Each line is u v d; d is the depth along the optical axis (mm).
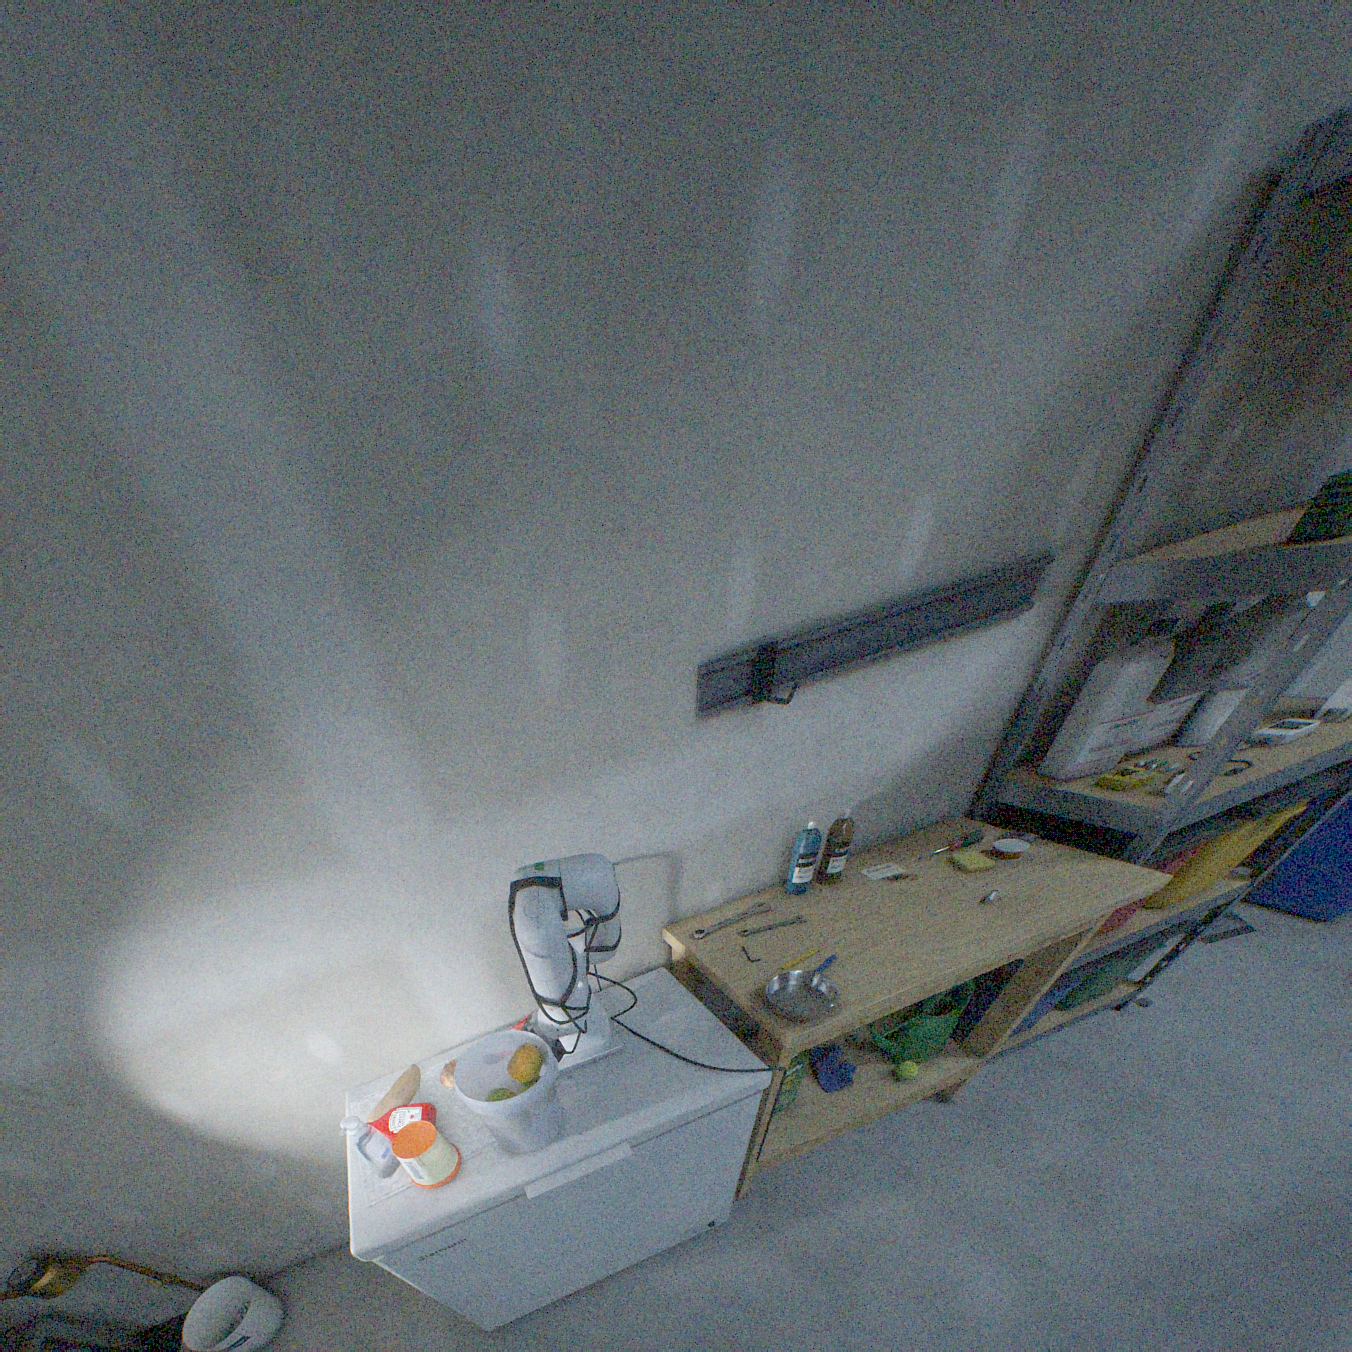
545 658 787
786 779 1109
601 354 594
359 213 480
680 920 1290
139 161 429
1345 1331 1138
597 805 991
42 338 467
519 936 664
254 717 711
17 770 662
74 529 547
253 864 842
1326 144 653
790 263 598
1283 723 1161
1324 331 864
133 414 511
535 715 839
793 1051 1044
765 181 551
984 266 659
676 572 771
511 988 1248
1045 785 1211
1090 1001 1793
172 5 394
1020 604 1012
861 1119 1524
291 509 591
